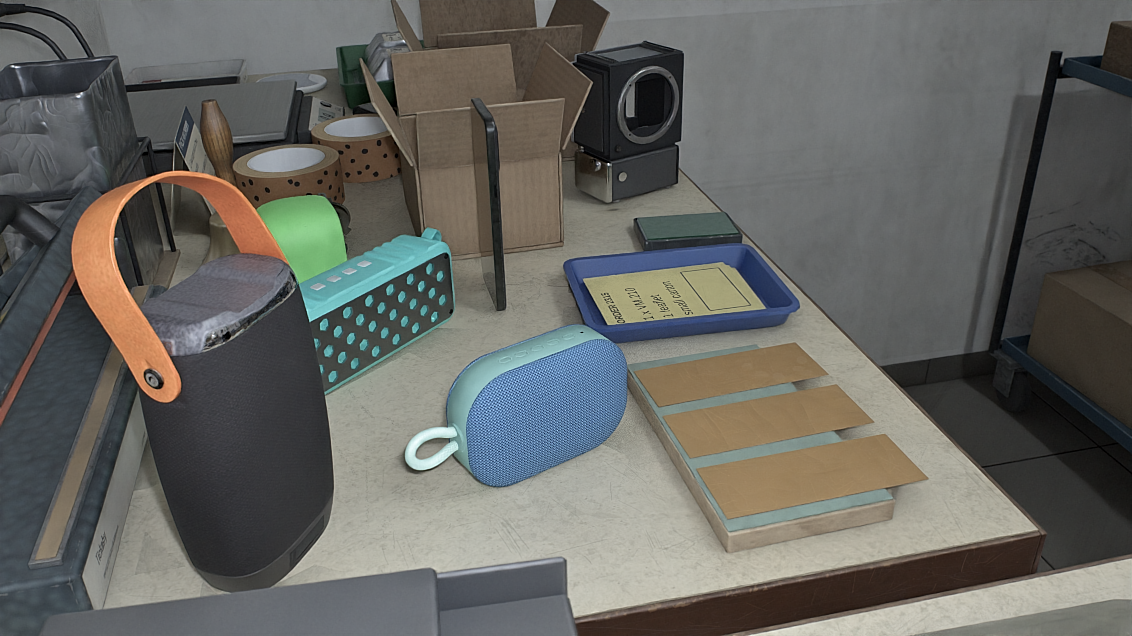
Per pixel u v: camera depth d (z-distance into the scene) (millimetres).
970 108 1933
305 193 972
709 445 589
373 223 970
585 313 740
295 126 1169
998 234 2094
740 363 675
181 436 446
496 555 529
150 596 508
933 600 436
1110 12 1901
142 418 619
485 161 732
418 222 874
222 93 1263
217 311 439
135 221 803
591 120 967
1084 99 1982
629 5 1689
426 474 597
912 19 1817
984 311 2186
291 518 504
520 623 312
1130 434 1811
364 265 707
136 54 1552
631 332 729
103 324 426
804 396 635
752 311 735
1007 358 2081
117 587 514
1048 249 2144
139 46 1548
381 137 1066
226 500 464
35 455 546
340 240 795
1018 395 2082
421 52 987
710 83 1789
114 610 298
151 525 560
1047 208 2090
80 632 290
